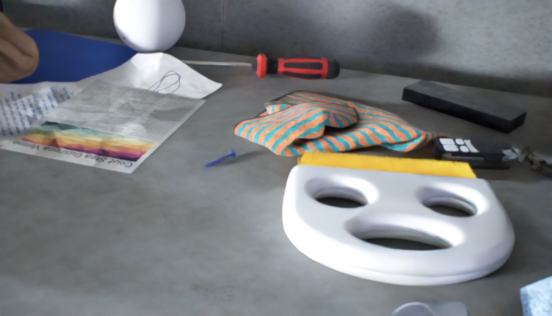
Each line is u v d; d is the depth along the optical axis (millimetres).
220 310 520
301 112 770
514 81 1233
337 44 1281
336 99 904
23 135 763
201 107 866
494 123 851
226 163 735
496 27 1203
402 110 897
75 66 960
